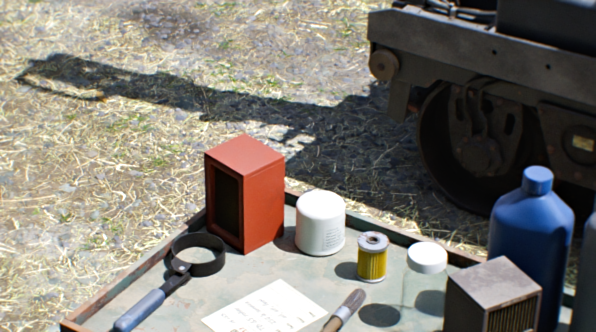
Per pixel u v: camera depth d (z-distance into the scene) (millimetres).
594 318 1709
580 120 3177
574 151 3229
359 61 4258
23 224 3498
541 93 3218
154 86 4123
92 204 3569
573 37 3115
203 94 4080
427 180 3672
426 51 3332
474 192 3585
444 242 3427
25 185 3655
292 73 4192
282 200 2003
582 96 3141
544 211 1739
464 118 3379
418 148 3533
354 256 1994
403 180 3668
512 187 3530
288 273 1959
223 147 1982
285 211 2095
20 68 4220
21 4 4615
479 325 1681
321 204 1972
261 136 3863
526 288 1694
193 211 3548
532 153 3441
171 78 4166
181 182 3666
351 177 3686
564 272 1785
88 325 1859
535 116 3388
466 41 3252
